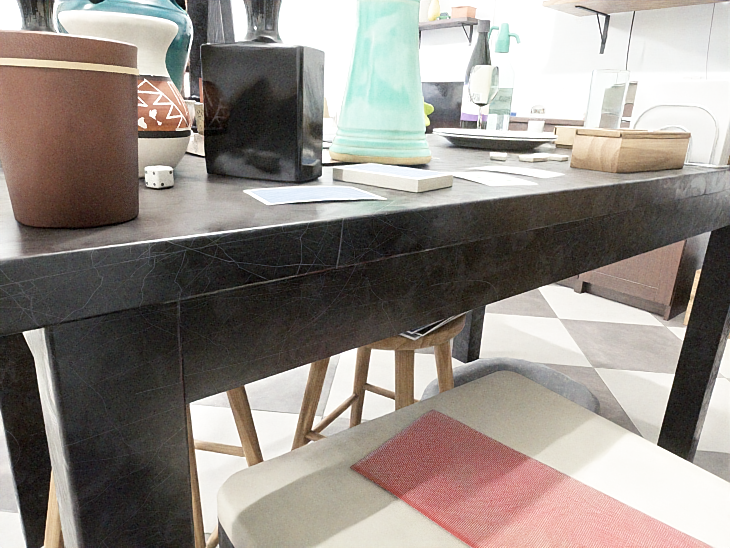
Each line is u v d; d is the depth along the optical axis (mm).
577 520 462
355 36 601
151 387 305
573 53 2715
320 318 384
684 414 1234
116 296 248
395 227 358
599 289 2455
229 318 334
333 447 551
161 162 442
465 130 1145
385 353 1796
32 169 253
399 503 475
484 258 499
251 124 450
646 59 2454
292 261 310
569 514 469
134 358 293
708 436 1407
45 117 244
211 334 328
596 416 636
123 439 302
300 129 437
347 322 403
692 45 2302
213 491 1128
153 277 258
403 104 593
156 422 313
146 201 346
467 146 995
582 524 458
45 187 256
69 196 260
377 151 592
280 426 1365
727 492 511
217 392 342
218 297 325
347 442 560
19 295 222
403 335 846
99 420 290
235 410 902
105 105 257
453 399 653
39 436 916
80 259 234
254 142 453
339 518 456
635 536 448
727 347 1970
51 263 227
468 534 441
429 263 448
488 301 523
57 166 253
